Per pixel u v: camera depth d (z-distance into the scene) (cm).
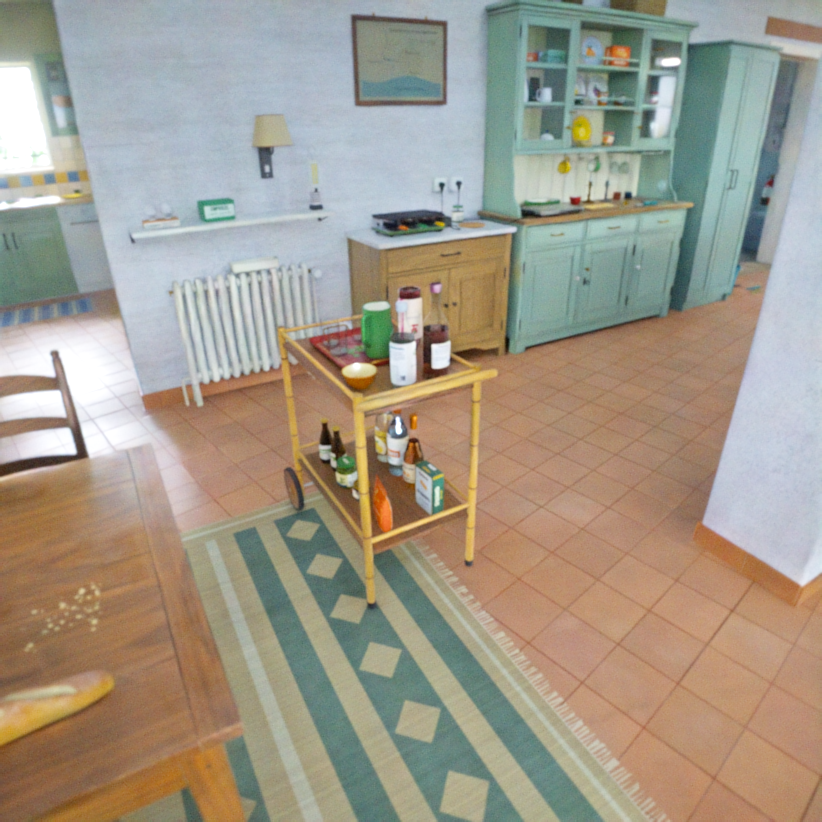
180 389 329.4
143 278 296.6
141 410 323.4
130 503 120.6
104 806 74.4
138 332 306.0
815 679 160.4
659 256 424.5
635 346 400.0
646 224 402.4
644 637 177.1
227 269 316.9
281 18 279.4
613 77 386.9
